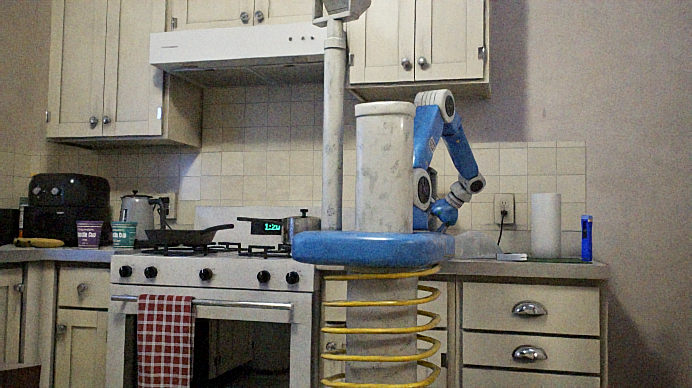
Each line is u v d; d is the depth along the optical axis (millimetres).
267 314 2099
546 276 1910
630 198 2451
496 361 1960
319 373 2122
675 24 2447
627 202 2453
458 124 1889
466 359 1983
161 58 2491
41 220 2669
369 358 1391
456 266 1979
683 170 2409
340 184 1592
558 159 2524
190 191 2932
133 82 2688
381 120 1479
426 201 1634
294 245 1470
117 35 2713
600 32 2516
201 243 2311
